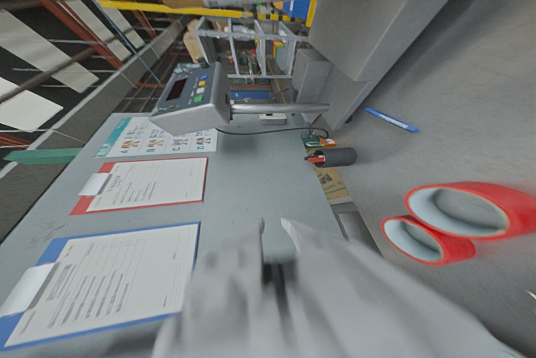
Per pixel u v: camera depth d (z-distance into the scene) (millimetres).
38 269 252
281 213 362
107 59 4053
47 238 296
